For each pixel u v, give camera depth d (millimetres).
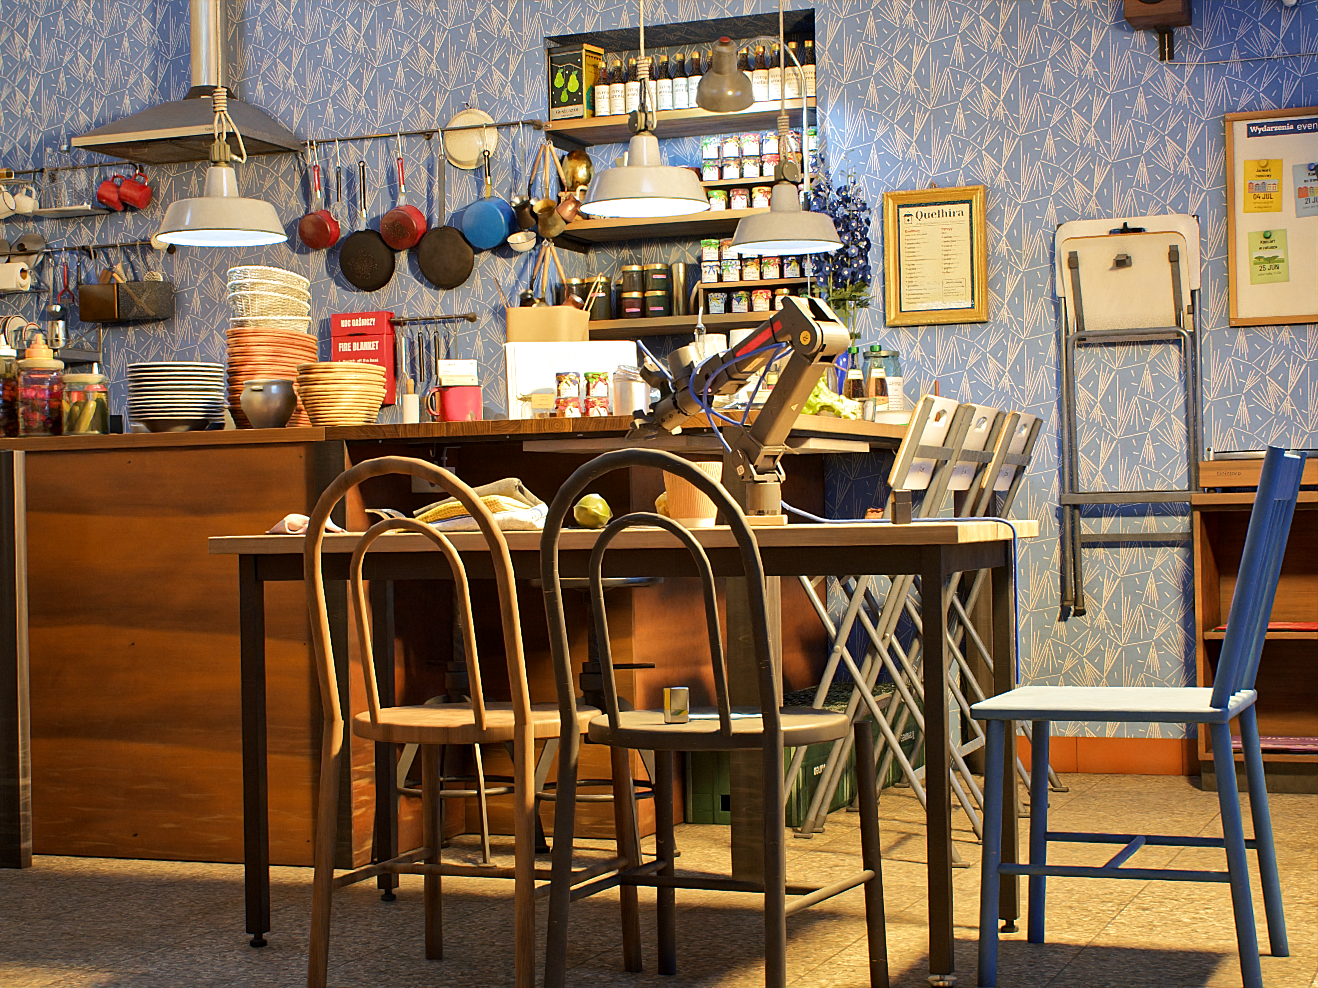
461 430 4822
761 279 6880
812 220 5914
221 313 7503
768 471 3990
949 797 3597
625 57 7304
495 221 7016
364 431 4911
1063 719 3547
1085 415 6428
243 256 7471
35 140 7783
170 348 7578
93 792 5183
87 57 7702
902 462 4800
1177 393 6331
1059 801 5822
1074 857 4892
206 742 5069
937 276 6580
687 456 5644
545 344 5262
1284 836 5136
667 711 3422
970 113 6552
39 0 7776
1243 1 6263
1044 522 6472
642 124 5256
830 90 6711
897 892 4492
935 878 3582
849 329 6690
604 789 5305
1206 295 6301
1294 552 6193
